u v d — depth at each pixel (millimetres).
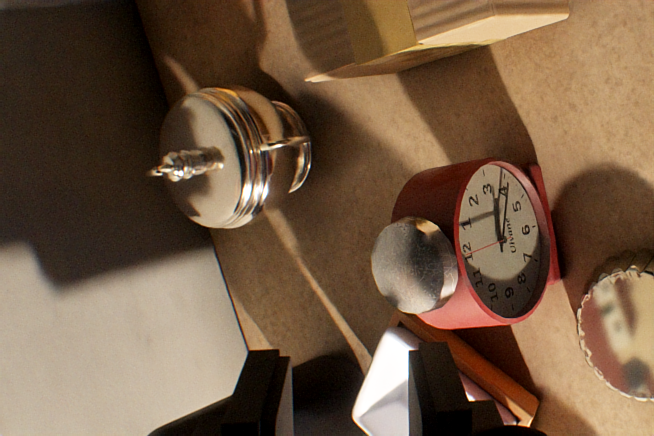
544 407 651
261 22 733
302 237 746
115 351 718
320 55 587
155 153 797
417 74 663
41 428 657
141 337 739
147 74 812
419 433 143
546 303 637
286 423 154
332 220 727
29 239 688
